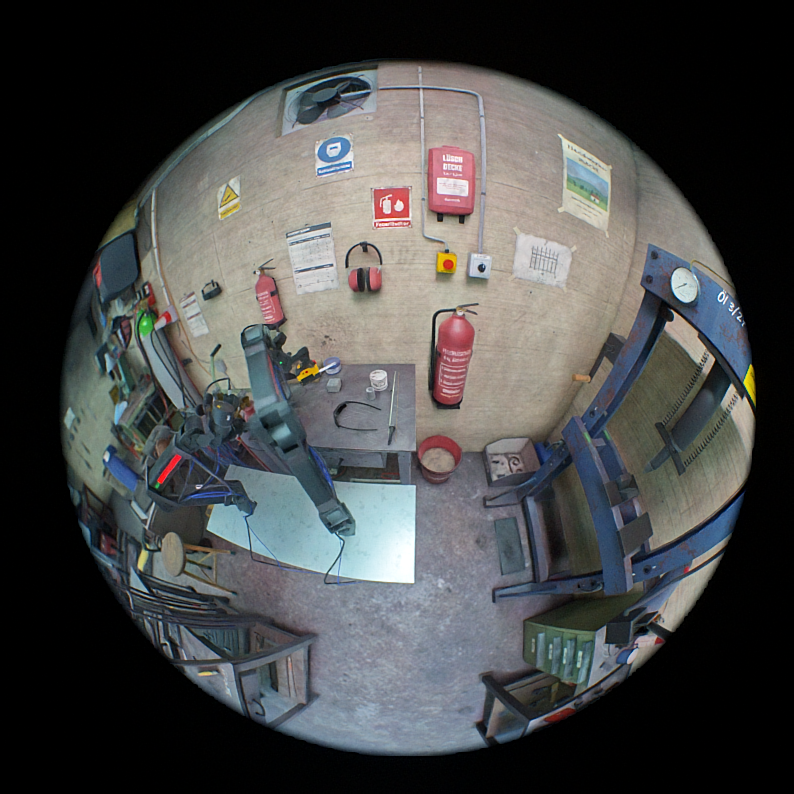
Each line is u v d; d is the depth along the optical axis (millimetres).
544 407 1274
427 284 779
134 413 667
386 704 318
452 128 262
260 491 636
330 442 726
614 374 531
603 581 371
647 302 307
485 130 244
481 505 1347
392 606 890
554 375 1075
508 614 781
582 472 654
